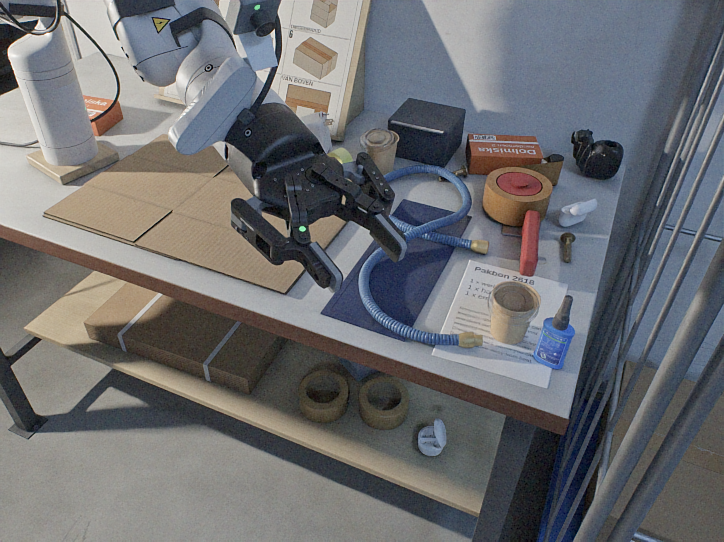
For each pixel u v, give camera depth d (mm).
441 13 1166
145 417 1660
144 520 1436
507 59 1166
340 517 1452
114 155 1127
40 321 1569
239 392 1406
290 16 1205
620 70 1095
